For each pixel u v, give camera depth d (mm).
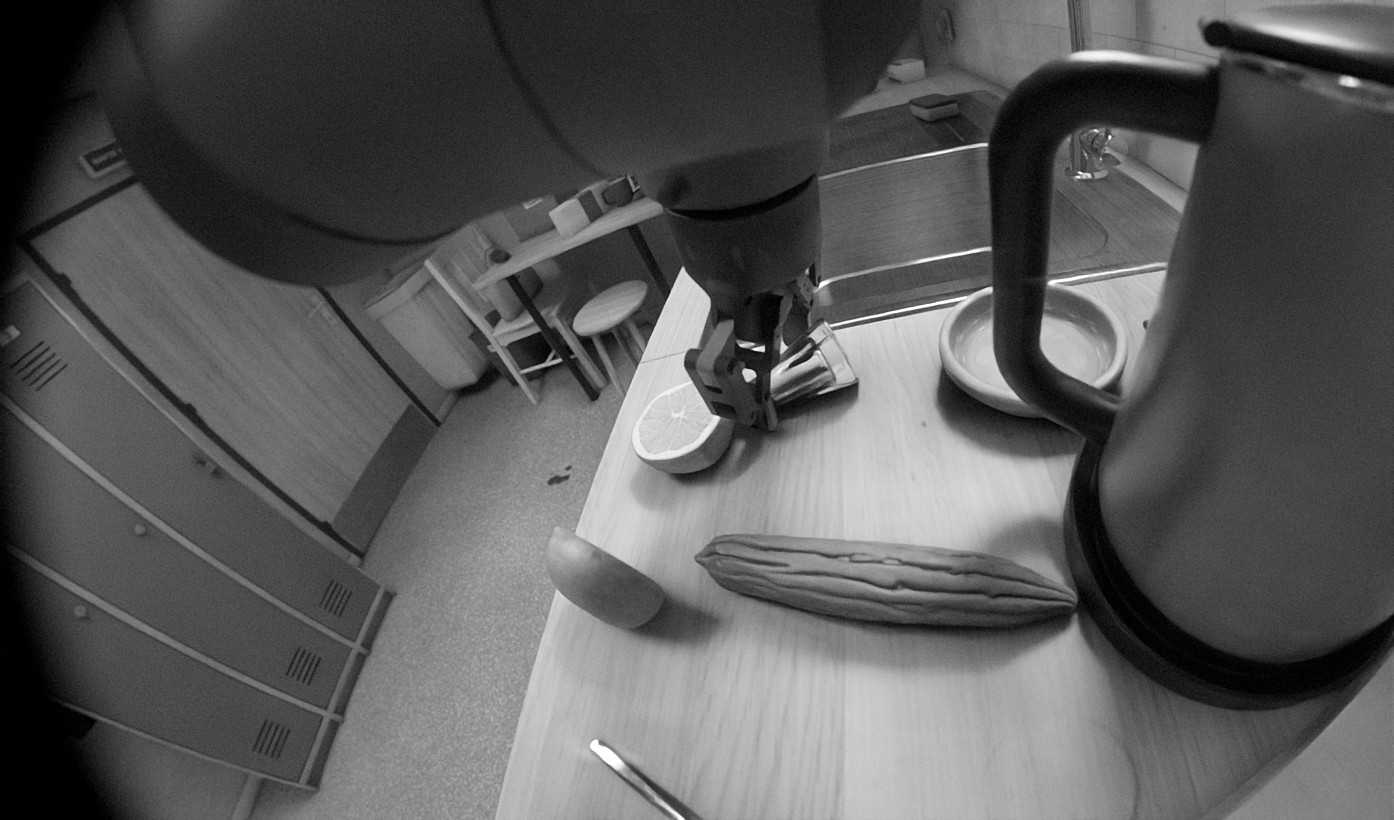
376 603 1518
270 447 1514
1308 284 68
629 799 182
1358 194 51
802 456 310
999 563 195
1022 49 693
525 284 2054
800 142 168
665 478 333
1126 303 314
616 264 2293
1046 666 177
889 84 1152
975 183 662
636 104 64
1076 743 150
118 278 877
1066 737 153
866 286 745
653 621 254
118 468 685
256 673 960
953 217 702
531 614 1381
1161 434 133
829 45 60
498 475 1986
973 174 653
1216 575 117
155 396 1022
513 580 1508
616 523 316
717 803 174
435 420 2546
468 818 903
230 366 1356
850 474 288
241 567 1019
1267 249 76
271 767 881
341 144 54
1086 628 182
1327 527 80
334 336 1920
